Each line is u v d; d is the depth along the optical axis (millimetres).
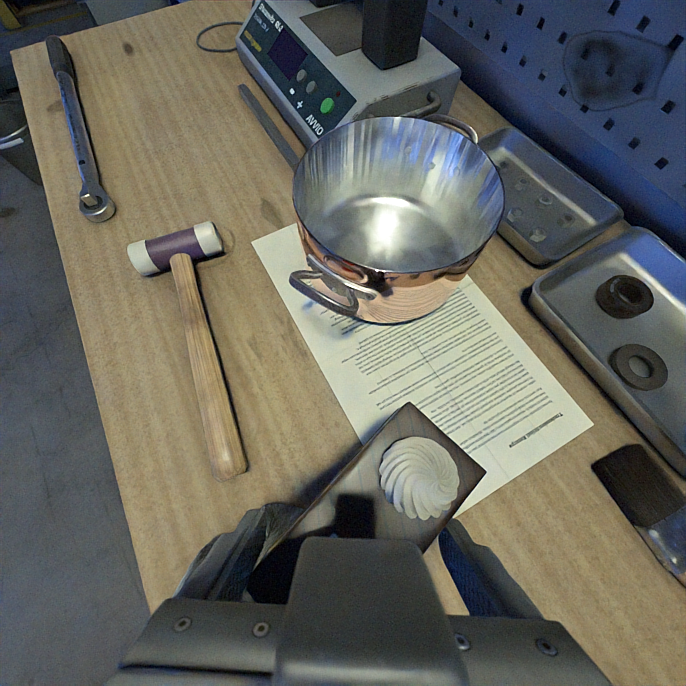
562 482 291
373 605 58
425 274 255
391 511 146
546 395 321
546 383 326
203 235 363
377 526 144
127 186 446
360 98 387
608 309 349
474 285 373
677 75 298
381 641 50
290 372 337
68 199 438
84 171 429
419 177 380
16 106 1518
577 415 313
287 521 278
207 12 624
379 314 323
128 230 415
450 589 262
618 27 318
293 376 335
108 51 577
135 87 534
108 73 551
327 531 144
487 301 364
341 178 378
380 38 379
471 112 494
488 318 356
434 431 159
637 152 350
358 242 395
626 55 322
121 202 435
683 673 240
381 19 363
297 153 465
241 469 284
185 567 271
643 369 329
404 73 403
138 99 522
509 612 99
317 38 438
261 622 78
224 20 611
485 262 386
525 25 390
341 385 329
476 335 348
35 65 565
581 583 262
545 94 405
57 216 427
